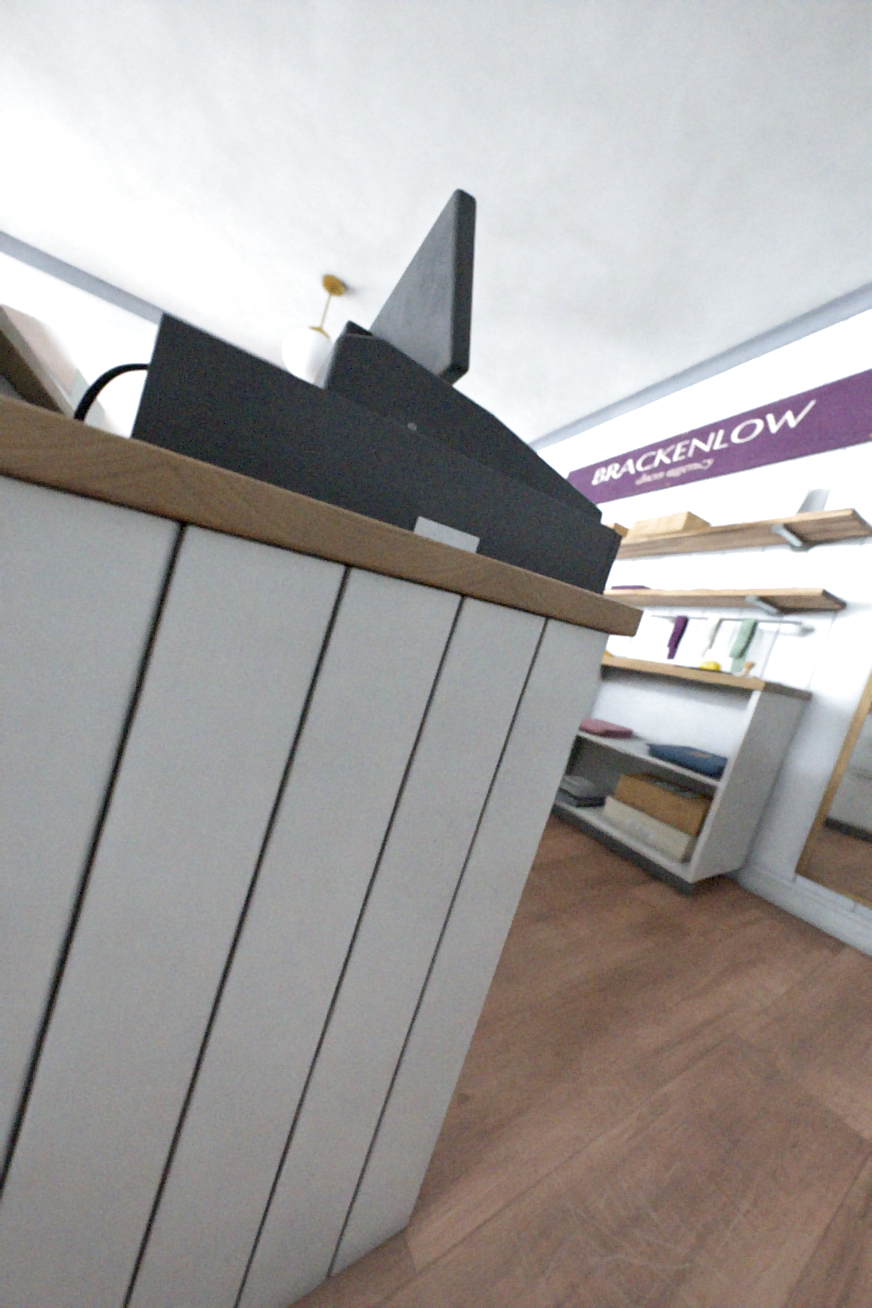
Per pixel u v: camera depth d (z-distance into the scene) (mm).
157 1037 266
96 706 213
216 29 1104
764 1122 626
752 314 1642
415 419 322
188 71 1204
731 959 994
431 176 1361
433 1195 476
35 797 208
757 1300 440
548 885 1172
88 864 235
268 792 268
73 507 193
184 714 234
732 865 1347
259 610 242
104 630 208
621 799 1520
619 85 1070
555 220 1426
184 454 240
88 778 218
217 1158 308
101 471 190
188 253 1849
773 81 1014
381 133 1268
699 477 1844
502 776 372
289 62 1143
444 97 1157
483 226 1492
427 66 1100
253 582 237
